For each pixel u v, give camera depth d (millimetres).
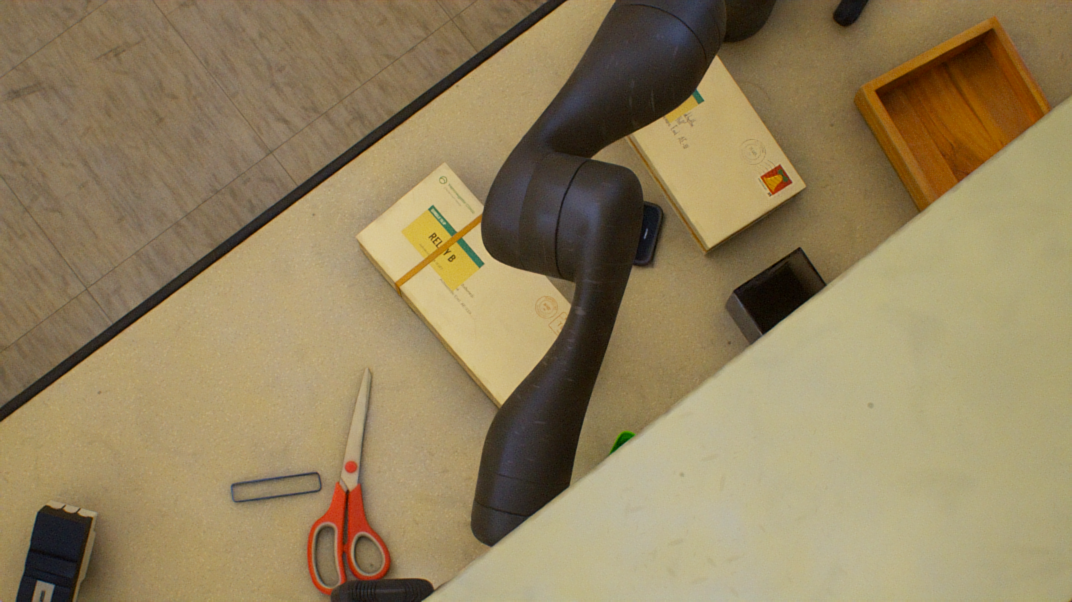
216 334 2164
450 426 2154
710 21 1809
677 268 2187
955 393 1269
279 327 2167
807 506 1255
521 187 1669
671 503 1254
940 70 2219
